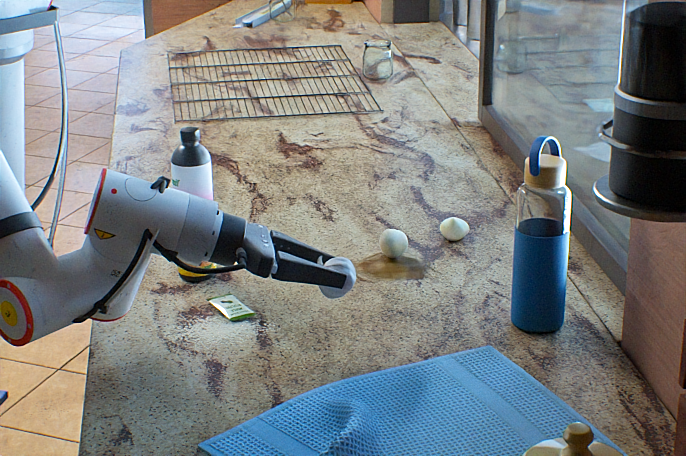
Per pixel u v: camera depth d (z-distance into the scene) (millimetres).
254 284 1745
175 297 1708
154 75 2777
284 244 1552
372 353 1553
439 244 1873
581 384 1477
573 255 1831
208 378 1497
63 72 1634
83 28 7255
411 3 3212
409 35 3110
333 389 1465
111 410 1429
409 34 3119
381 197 2059
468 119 2455
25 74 6318
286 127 2416
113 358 1546
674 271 1398
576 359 1534
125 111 2522
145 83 2716
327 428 1384
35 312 1419
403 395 1451
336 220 1966
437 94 2620
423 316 1648
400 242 1806
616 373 1501
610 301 1686
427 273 1775
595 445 1012
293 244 1554
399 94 2622
